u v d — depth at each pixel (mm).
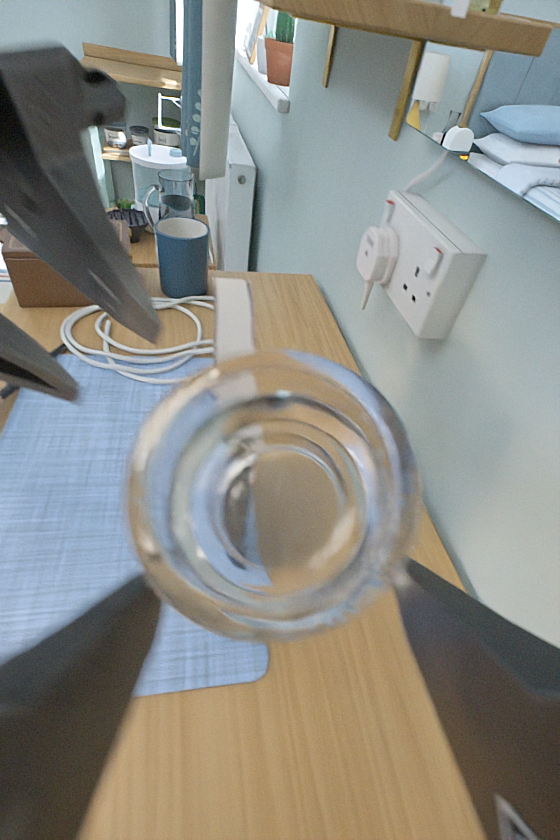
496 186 347
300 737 290
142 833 249
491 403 363
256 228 1361
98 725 82
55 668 71
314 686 312
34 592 329
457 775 288
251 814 261
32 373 121
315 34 748
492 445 364
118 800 257
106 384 499
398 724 303
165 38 2046
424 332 407
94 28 1981
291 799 268
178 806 259
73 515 378
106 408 473
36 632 311
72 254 141
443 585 98
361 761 286
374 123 548
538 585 322
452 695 87
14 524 365
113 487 404
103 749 84
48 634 80
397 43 487
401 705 312
